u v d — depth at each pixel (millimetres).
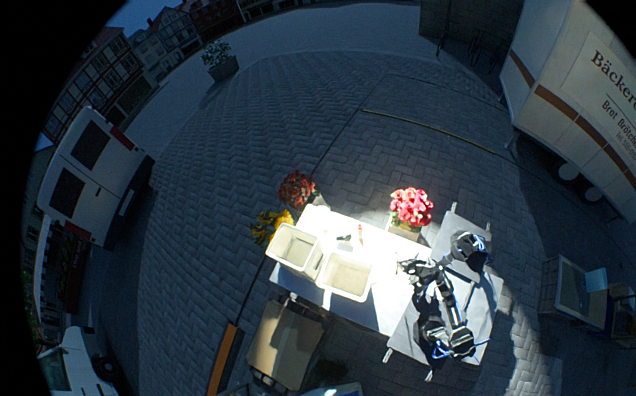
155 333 1642
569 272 1196
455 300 664
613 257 1391
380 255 1214
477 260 1128
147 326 1676
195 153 2552
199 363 1528
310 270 1040
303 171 2107
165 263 1933
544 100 1070
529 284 1532
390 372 1446
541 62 766
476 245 770
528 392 1184
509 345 1387
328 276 1074
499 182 1900
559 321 1355
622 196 950
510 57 1513
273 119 2516
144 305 1774
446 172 1973
